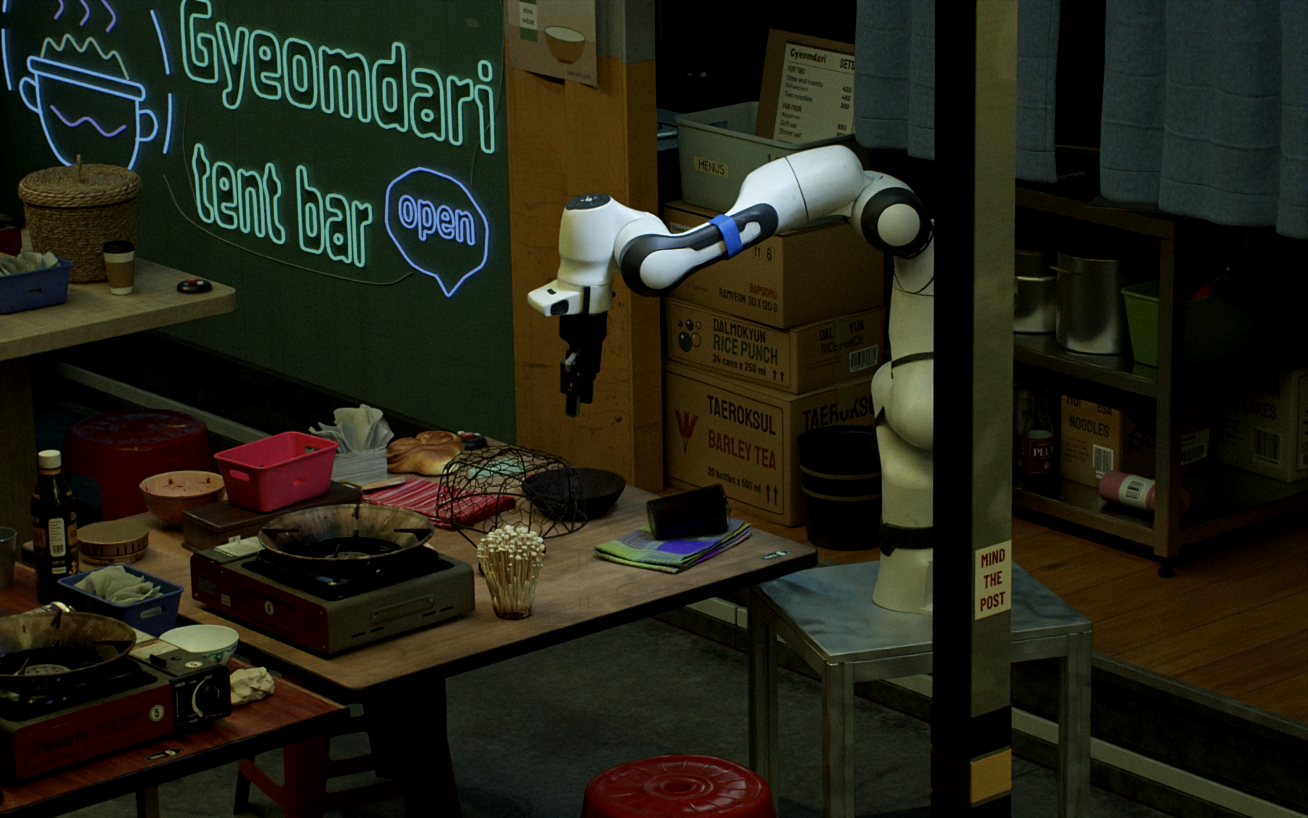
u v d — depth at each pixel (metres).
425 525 5.845
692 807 5.873
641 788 5.950
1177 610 7.311
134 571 5.893
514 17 8.042
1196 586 7.446
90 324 7.642
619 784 5.972
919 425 5.919
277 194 8.899
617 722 7.498
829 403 7.829
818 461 7.640
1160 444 7.421
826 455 7.621
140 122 9.320
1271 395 7.762
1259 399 7.791
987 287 3.738
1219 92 6.742
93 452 7.825
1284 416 7.743
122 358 9.639
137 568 6.104
